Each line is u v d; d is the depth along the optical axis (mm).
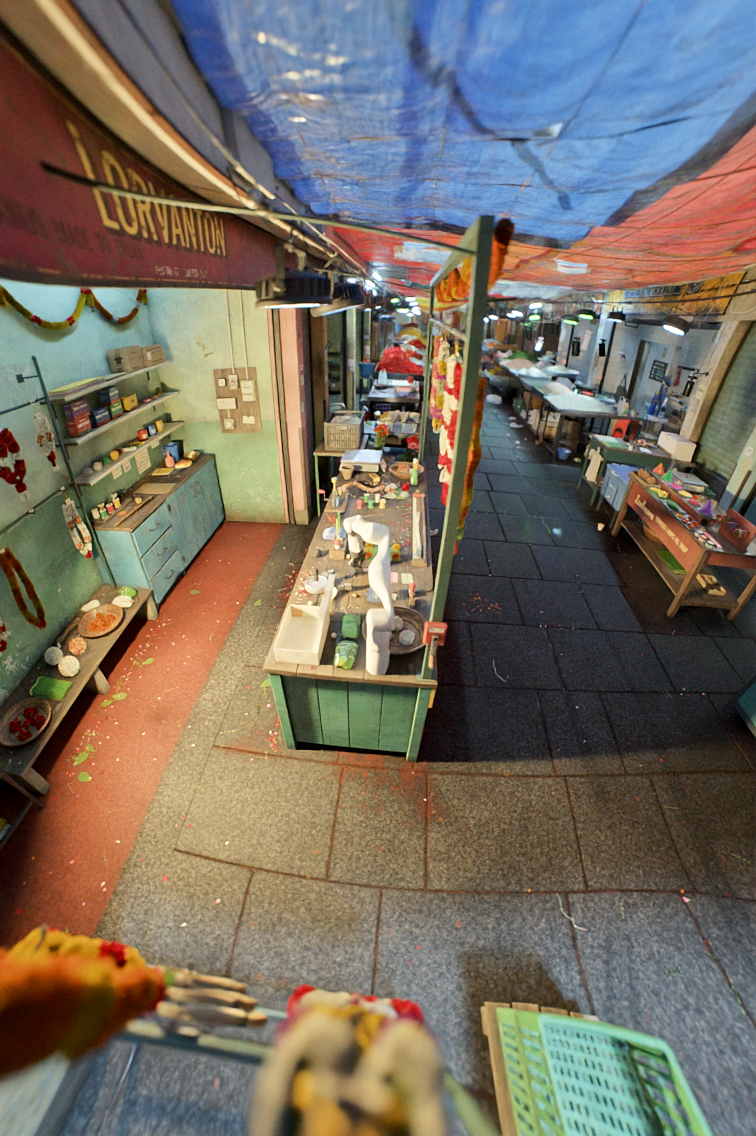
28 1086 946
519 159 1119
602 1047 976
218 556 3752
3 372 1809
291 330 3065
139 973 413
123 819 1789
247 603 3206
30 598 2009
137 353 2723
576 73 781
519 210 1551
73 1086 1078
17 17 680
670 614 3064
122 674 2577
